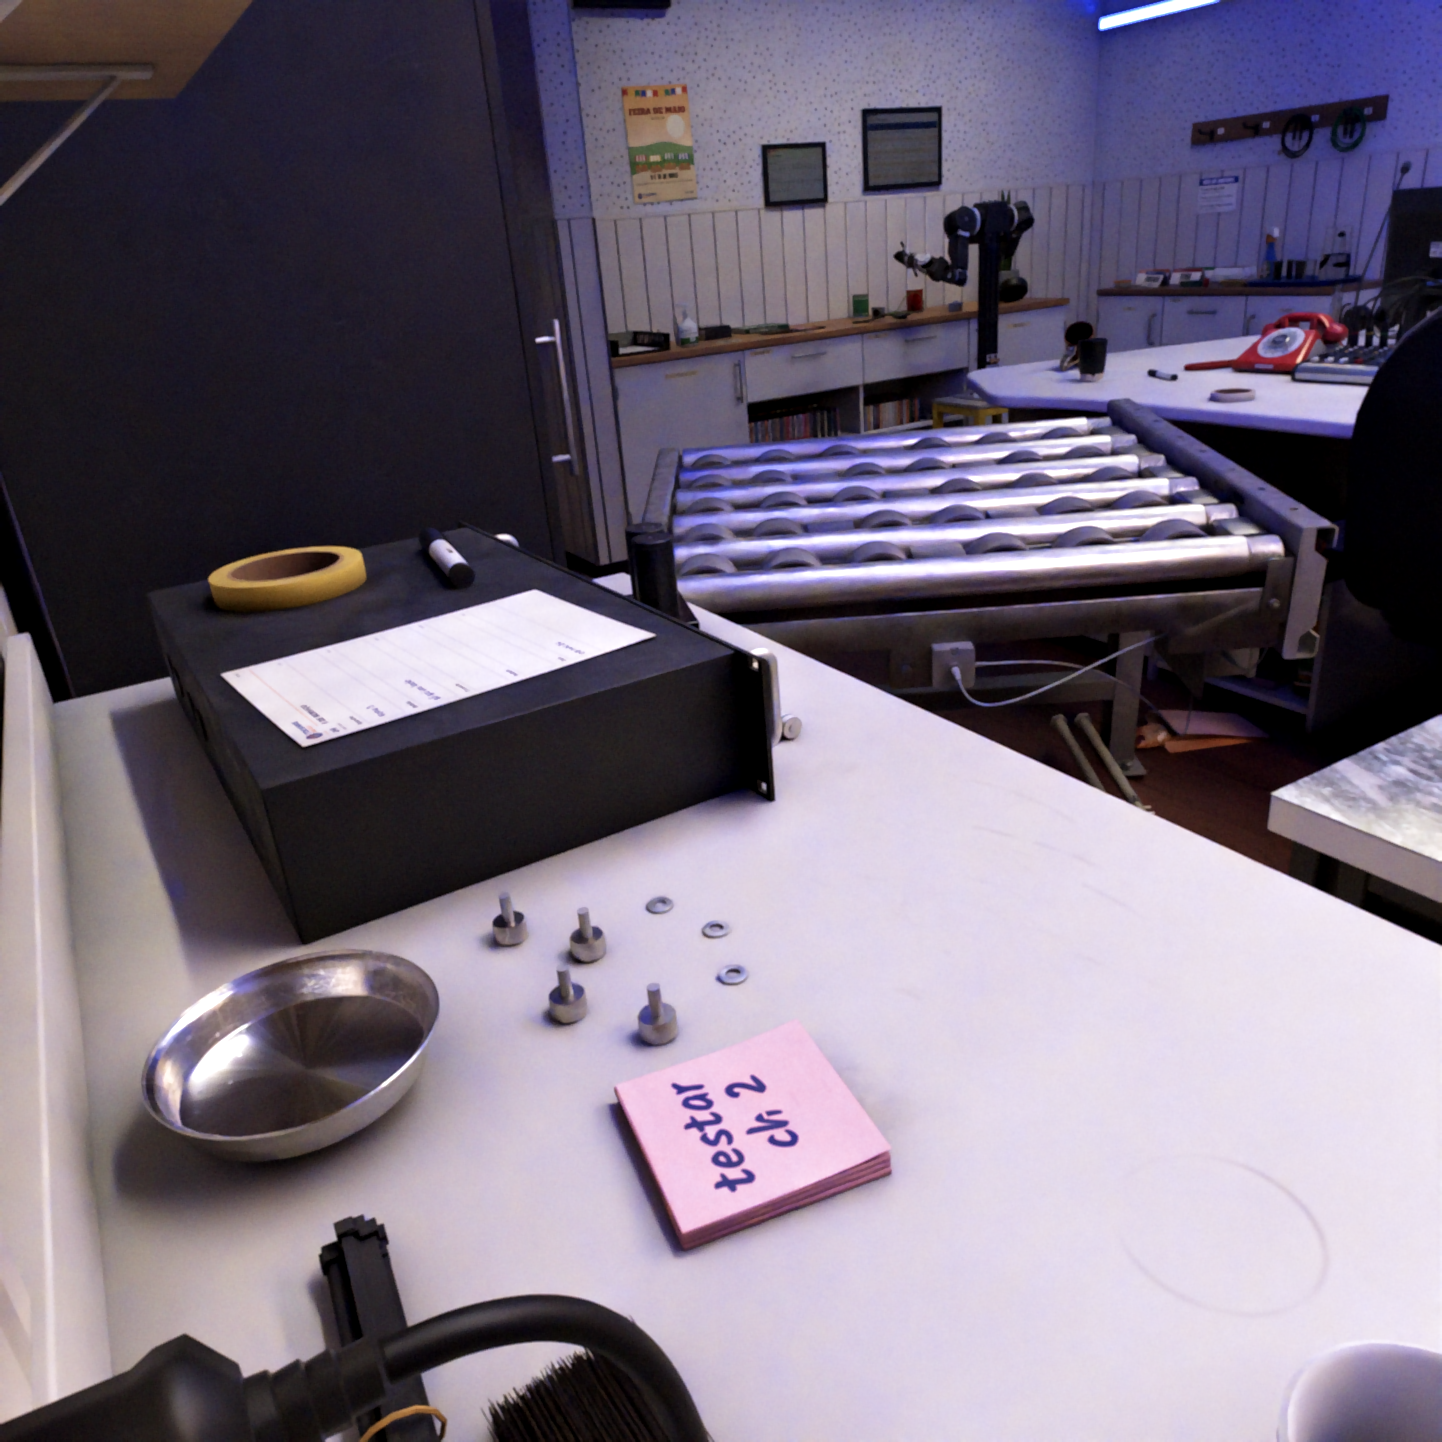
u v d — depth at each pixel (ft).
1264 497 5.481
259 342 3.471
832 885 1.821
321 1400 0.482
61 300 3.182
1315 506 9.827
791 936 1.698
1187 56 16.891
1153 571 5.209
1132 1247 1.146
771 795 2.098
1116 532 5.665
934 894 1.773
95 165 3.127
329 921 1.789
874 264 17.219
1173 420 9.077
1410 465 6.301
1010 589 5.274
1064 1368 1.033
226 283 3.377
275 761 1.757
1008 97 17.530
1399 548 6.521
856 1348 1.068
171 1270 1.216
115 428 3.346
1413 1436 0.847
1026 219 14.974
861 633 5.325
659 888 1.854
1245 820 7.642
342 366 3.614
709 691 2.052
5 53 1.992
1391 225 10.276
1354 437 6.509
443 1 3.439
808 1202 1.227
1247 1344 1.040
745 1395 1.033
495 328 3.824
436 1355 0.509
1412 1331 1.039
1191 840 1.860
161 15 1.809
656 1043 1.489
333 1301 1.128
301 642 2.310
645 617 2.282
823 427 16.108
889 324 15.859
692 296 15.858
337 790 1.731
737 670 2.073
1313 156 15.689
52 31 1.855
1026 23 17.281
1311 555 5.114
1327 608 8.354
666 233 15.396
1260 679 9.176
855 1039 1.472
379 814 1.780
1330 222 15.728
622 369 14.072
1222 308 15.981
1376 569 6.682
